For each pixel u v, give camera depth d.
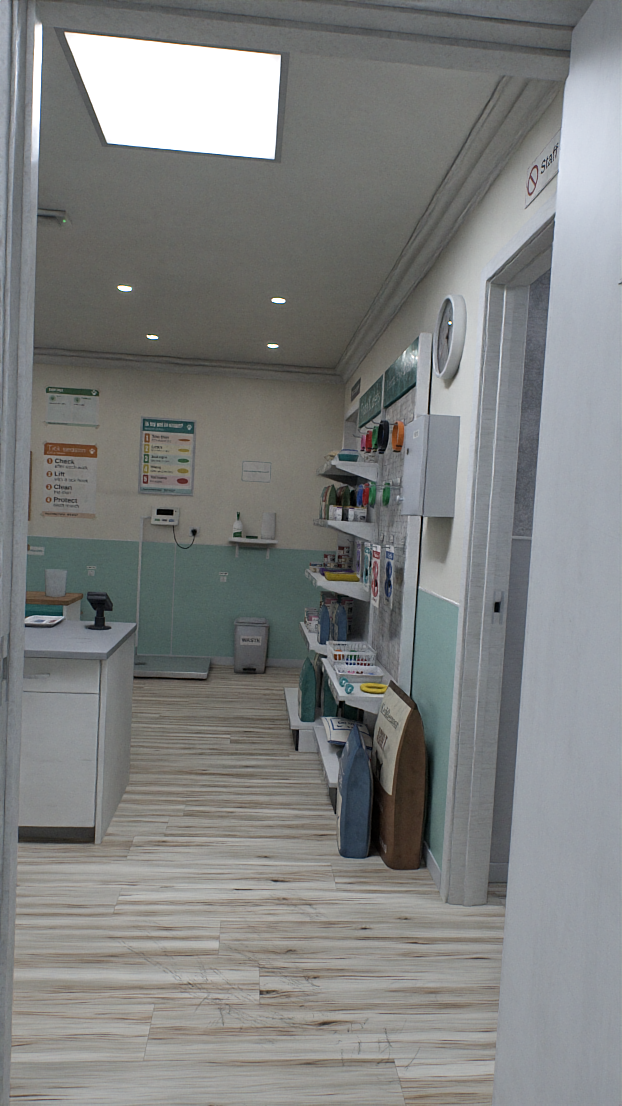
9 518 1.125
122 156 2.482
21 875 2.458
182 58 1.908
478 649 2.370
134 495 5.858
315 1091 1.604
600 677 0.941
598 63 1.025
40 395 5.751
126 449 5.830
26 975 1.943
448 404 2.718
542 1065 1.052
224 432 5.884
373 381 4.510
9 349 1.088
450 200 2.610
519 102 1.963
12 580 1.148
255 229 3.055
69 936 2.127
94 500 5.834
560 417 1.089
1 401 1.082
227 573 5.952
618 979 0.869
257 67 1.929
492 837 2.576
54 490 5.802
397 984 1.987
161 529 5.893
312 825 2.977
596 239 1.006
